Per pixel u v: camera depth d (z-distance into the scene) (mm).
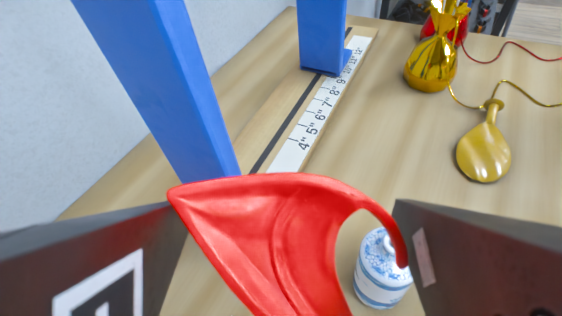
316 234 107
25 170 279
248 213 103
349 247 269
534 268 51
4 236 56
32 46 255
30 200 290
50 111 282
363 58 449
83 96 305
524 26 1961
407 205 107
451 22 341
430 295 89
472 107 367
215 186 102
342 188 100
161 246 95
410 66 393
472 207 285
